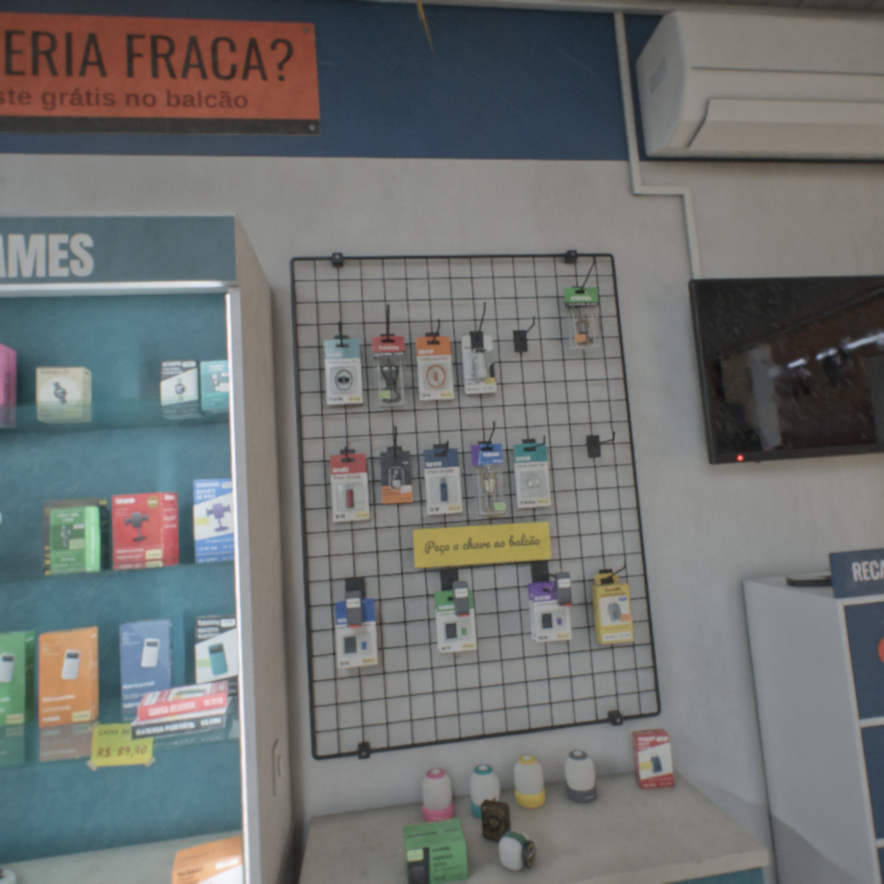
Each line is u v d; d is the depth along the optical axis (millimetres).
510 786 1215
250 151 1291
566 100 1410
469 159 1359
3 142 1223
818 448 1302
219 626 1082
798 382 1313
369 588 1221
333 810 1164
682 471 1344
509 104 1389
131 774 1113
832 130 1323
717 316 1305
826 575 1219
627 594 1235
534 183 1375
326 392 1255
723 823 1038
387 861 997
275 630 1078
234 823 1127
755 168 1460
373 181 1322
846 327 1346
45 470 1152
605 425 1331
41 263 872
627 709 1265
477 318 1319
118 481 1168
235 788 1134
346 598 1037
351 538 1228
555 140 1394
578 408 1327
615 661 1274
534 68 1408
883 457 1417
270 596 1046
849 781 1049
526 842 952
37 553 1133
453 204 1342
